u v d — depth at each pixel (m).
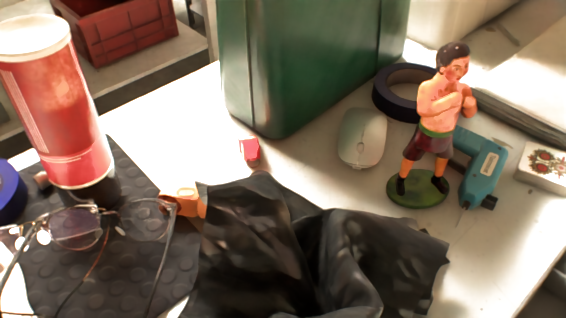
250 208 0.380
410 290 0.393
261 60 0.491
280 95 0.521
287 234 0.383
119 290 0.423
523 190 0.512
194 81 0.666
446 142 0.437
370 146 0.535
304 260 0.392
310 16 0.492
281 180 0.525
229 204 0.371
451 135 0.437
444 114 0.413
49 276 0.434
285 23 0.471
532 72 0.624
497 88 0.598
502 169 0.509
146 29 1.872
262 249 0.388
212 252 0.382
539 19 0.794
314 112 0.582
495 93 0.591
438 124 0.421
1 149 1.802
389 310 0.396
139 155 0.555
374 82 0.619
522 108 0.568
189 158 0.551
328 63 0.551
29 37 0.373
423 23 0.713
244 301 0.414
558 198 0.503
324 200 0.503
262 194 0.386
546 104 0.574
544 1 0.843
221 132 0.585
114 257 0.449
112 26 1.761
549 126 0.552
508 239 0.465
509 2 0.801
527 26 0.777
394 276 0.394
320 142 0.570
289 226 0.385
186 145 0.568
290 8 0.466
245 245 0.383
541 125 0.557
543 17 0.799
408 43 0.738
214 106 0.623
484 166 0.505
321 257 0.420
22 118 0.384
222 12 0.496
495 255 0.451
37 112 0.374
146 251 0.454
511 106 0.573
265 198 0.386
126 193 0.508
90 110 0.409
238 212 0.375
